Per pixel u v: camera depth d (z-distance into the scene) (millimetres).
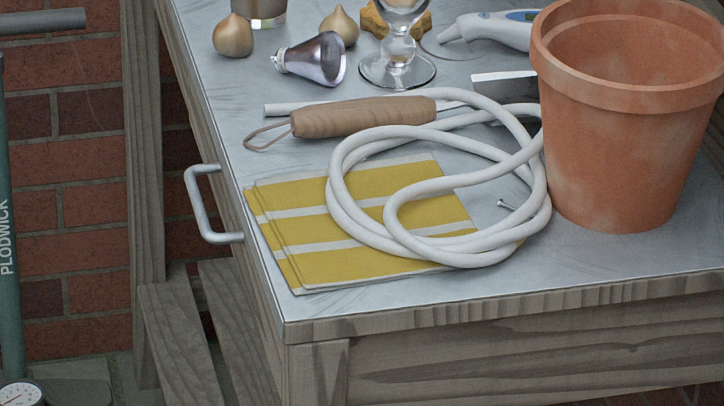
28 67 2409
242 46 1694
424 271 1441
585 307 1470
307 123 1577
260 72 1688
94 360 2685
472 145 1582
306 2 1801
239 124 1613
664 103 1400
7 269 2447
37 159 2490
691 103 1409
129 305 2663
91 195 2543
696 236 1501
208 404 2332
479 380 1486
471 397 1494
